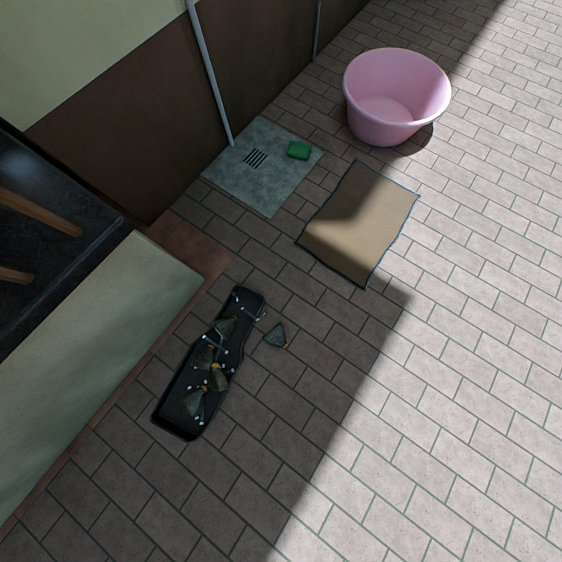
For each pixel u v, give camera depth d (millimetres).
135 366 715
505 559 591
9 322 304
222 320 696
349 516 613
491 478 641
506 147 979
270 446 657
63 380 482
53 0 389
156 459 646
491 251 839
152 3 499
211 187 906
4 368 357
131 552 588
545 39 1185
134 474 635
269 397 694
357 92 1006
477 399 698
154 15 513
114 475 634
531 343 747
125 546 591
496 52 1152
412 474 642
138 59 535
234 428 669
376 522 610
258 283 795
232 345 733
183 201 886
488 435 671
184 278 662
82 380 535
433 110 899
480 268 820
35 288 317
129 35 497
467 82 1089
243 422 674
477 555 593
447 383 710
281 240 843
